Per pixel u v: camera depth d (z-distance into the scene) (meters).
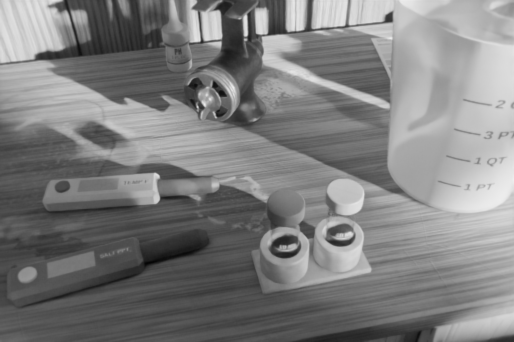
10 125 0.630
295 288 0.446
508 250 0.475
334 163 0.568
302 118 0.630
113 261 0.449
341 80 0.691
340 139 0.599
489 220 0.503
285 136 0.605
